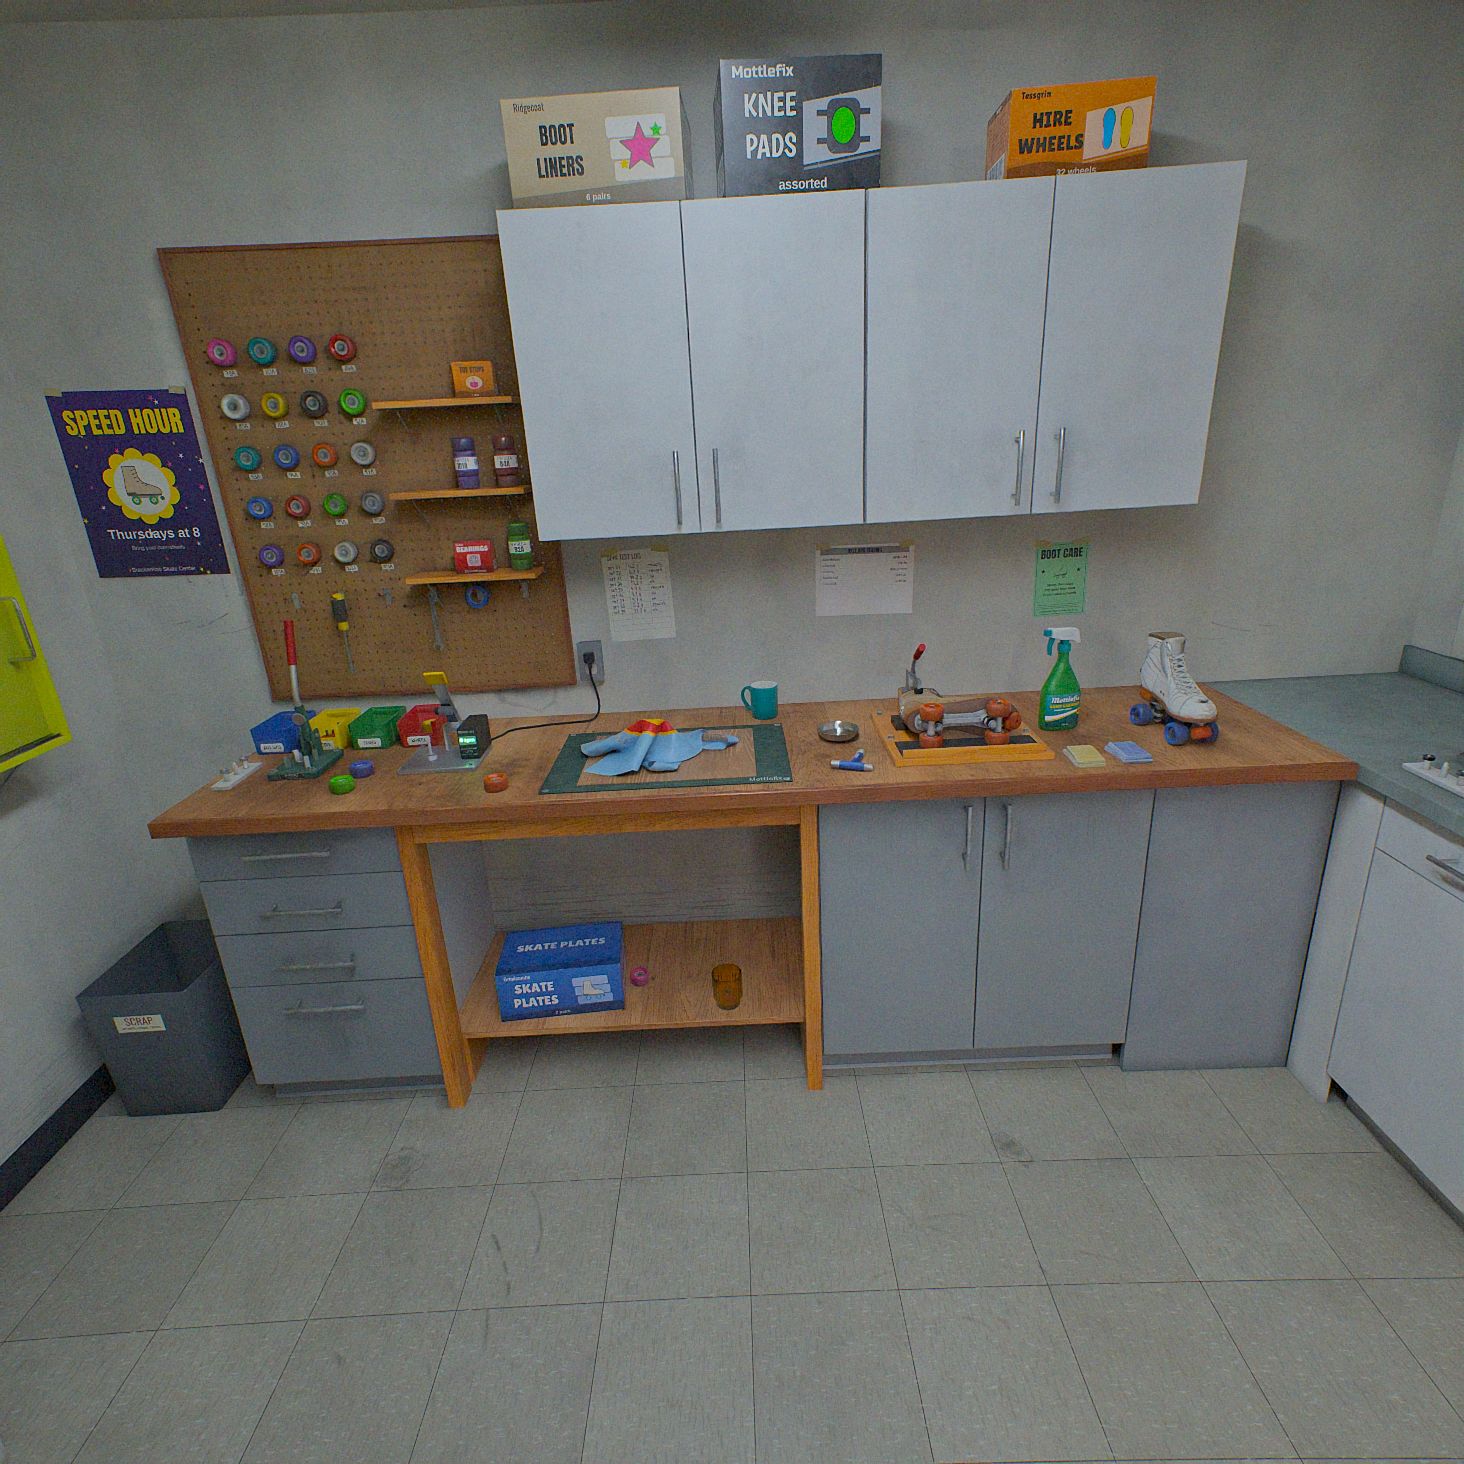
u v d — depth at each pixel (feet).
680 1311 5.732
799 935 8.780
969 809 6.524
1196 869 6.899
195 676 8.268
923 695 7.271
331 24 6.571
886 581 7.982
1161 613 8.112
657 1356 5.470
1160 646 6.934
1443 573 7.823
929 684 8.334
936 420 6.546
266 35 6.594
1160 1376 5.233
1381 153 6.895
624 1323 5.678
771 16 6.559
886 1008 7.306
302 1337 5.734
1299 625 8.160
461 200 6.946
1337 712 7.328
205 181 6.905
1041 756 6.651
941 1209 6.354
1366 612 8.123
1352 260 7.139
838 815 6.691
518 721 8.282
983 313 6.302
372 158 6.851
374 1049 7.414
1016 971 7.185
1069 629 7.014
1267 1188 6.418
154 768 8.586
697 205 6.061
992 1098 7.348
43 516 7.580
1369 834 6.392
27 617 6.549
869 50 6.633
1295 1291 5.691
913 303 6.276
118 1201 6.872
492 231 7.019
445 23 6.567
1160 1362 5.307
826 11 6.552
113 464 7.608
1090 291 6.260
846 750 7.076
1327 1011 6.966
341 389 7.340
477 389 7.102
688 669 8.269
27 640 6.419
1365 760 6.340
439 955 7.122
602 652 8.207
